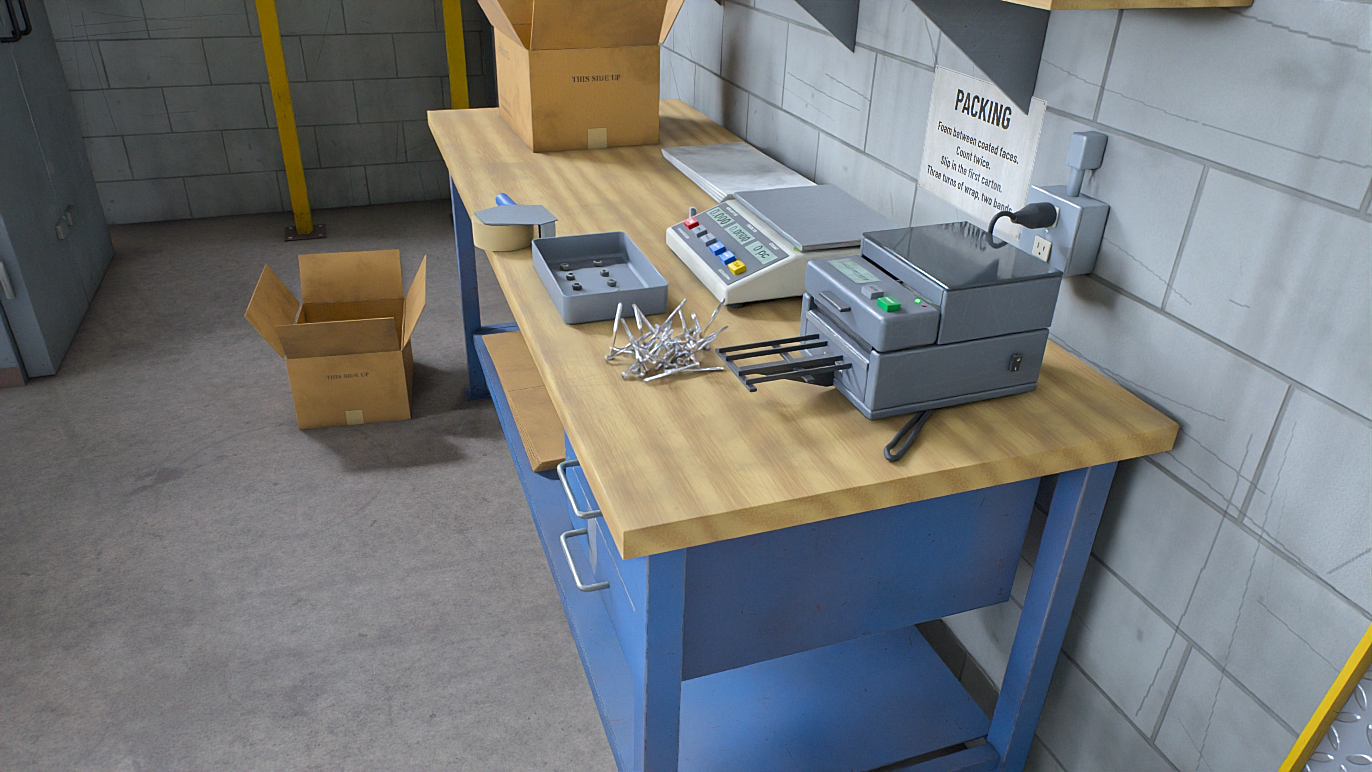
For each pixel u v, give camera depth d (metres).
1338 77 0.983
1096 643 1.456
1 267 2.830
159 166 4.277
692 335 1.413
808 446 1.149
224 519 2.431
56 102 3.478
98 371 3.105
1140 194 1.253
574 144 2.309
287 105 3.987
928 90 1.675
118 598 2.163
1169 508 1.280
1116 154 1.283
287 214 4.515
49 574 2.229
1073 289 1.398
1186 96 1.164
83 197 3.646
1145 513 1.323
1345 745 1.003
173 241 4.162
